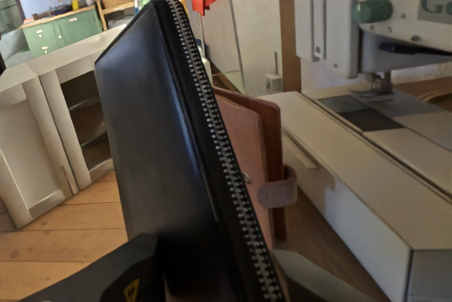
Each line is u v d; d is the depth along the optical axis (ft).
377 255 0.693
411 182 0.724
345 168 0.820
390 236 0.635
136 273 0.305
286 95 1.267
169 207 0.346
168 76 0.338
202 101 0.310
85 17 9.719
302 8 1.093
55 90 4.003
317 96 1.192
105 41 4.683
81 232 3.813
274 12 3.564
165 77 0.342
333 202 0.840
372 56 0.890
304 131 1.015
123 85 0.457
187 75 0.322
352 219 0.764
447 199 0.661
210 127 0.299
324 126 1.009
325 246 0.860
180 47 0.335
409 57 0.867
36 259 3.614
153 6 0.363
